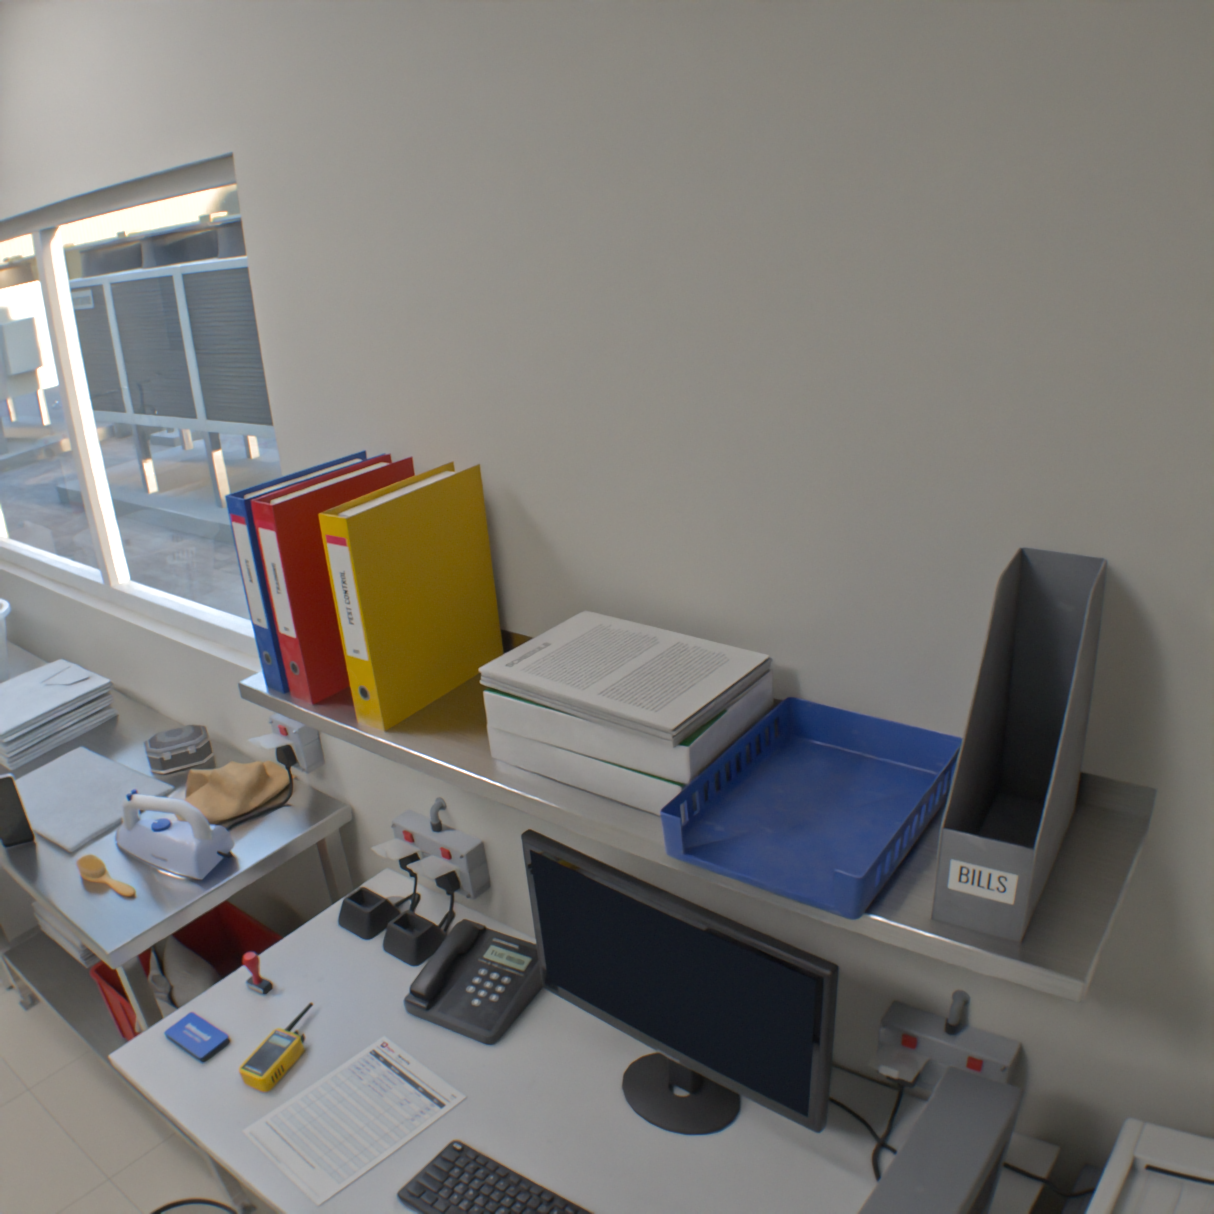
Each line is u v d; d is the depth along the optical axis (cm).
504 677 128.8
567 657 132.4
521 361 142.7
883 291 107.8
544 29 120.9
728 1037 133.8
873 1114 141.7
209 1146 143.4
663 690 121.9
